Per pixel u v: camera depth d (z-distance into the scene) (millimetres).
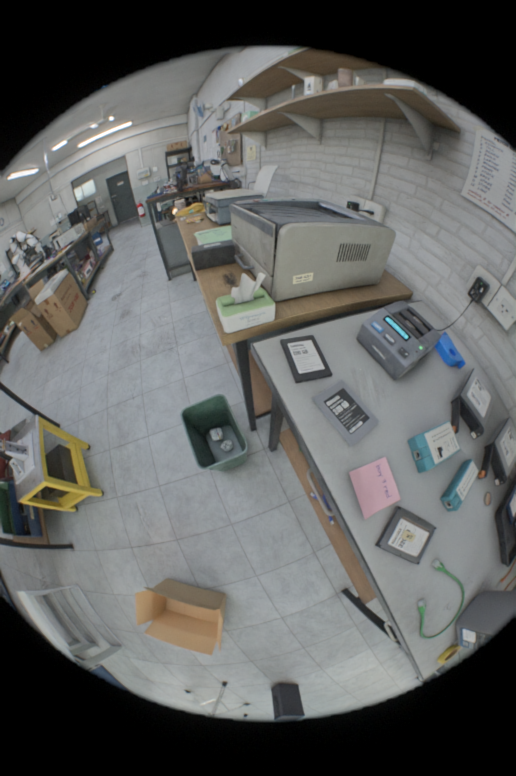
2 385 500
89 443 987
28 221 1310
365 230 358
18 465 391
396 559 194
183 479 936
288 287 438
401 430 307
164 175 2714
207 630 428
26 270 1135
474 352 412
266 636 472
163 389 1209
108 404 1139
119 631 313
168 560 697
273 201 468
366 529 228
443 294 451
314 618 536
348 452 291
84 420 1066
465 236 282
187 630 390
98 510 778
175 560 703
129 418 1097
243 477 957
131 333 1482
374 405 333
